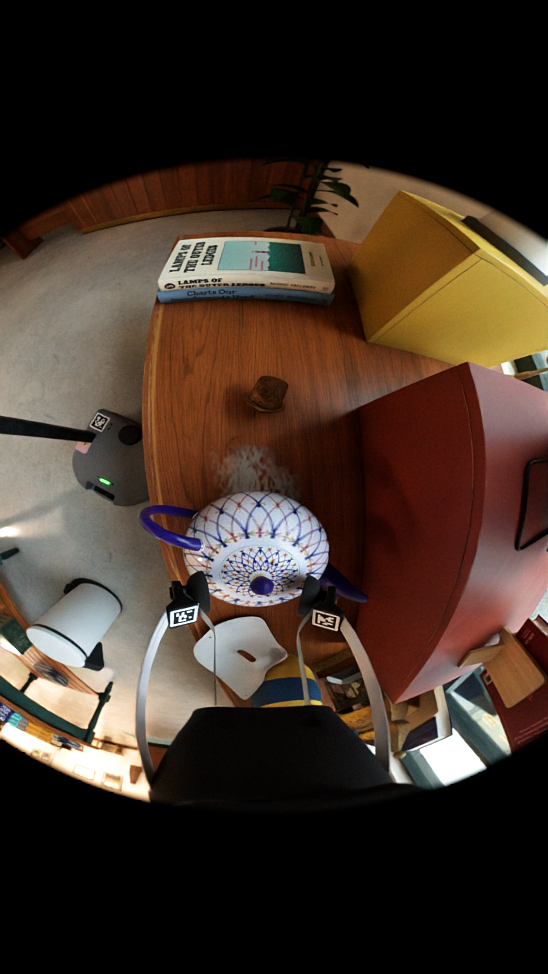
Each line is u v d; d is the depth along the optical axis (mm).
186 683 994
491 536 133
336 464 306
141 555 845
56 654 425
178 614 115
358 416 300
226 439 287
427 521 193
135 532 830
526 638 122
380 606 277
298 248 185
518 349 177
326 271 199
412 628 197
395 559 248
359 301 262
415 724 195
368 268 197
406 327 221
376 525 293
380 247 142
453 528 159
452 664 169
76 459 617
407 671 180
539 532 146
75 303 609
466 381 120
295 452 298
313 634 349
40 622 459
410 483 216
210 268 183
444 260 81
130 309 674
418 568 204
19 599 798
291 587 179
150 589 870
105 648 899
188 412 277
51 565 804
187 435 281
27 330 589
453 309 150
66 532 795
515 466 127
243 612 326
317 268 196
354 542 326
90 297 617
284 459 298
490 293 94
